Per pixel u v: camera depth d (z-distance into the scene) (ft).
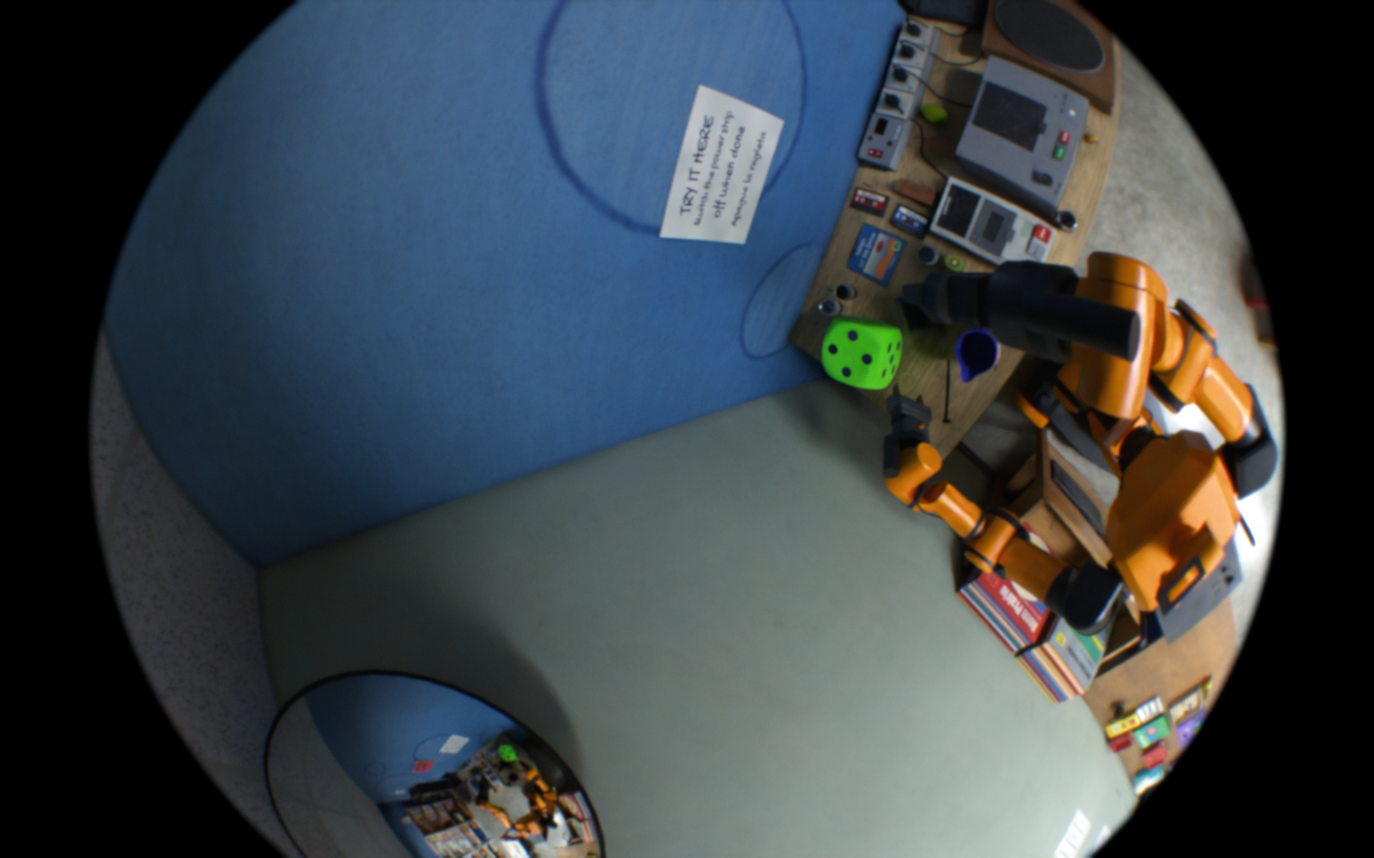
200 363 0.534
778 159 1.904
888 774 1.338
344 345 1.166
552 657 1.712
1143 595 0.611
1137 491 0.836
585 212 1.547
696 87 1.267
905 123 1.699
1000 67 0.739
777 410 4.038
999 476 3.989
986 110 1.059
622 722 1.519
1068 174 0.883
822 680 1.889
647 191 1.646
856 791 1.260
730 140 1.624
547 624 1.855
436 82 0.657
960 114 1.403
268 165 0.381
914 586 2.576
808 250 2.784
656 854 0.901
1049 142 0.852
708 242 2.148
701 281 2.367
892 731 1.597
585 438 2.774
